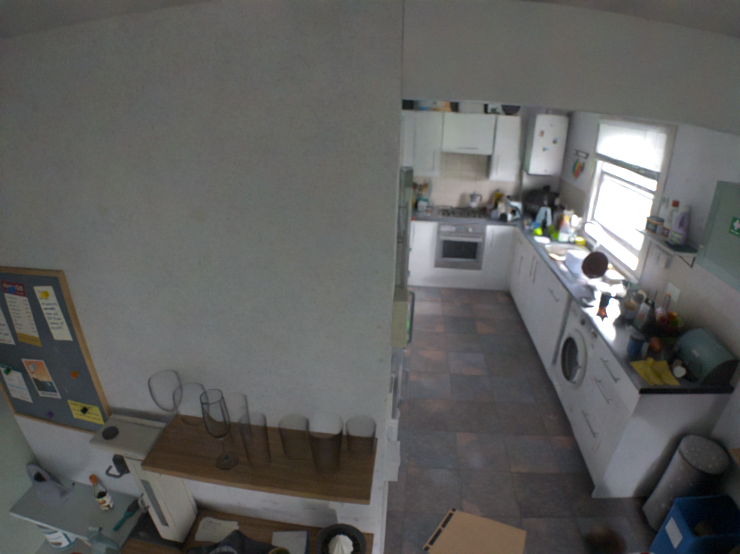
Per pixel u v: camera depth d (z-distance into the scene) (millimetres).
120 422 1058
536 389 3268
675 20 568
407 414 3002
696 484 1752
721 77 609
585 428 2508
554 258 3538
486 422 2922
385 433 1038
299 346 949
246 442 1010
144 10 663
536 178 4844
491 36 642
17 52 713
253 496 1219
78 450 1252
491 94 683
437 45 659
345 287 871
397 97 703
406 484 2414
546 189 4706
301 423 1054
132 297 944
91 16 649
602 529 2050
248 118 743
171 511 1079
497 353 3761
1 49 712
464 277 4982
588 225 4032
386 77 690
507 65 659
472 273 4949
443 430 2850
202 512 1266
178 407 1084
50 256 922
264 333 944
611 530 2037
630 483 2184
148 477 1002
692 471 1761
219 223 839
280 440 1023
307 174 778
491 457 2610
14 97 756
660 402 1914
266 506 1235
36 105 761
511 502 2275
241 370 999
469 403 3118
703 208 2207
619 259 3307
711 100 630
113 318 979
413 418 2963
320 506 1202
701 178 2221
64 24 673
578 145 4268
